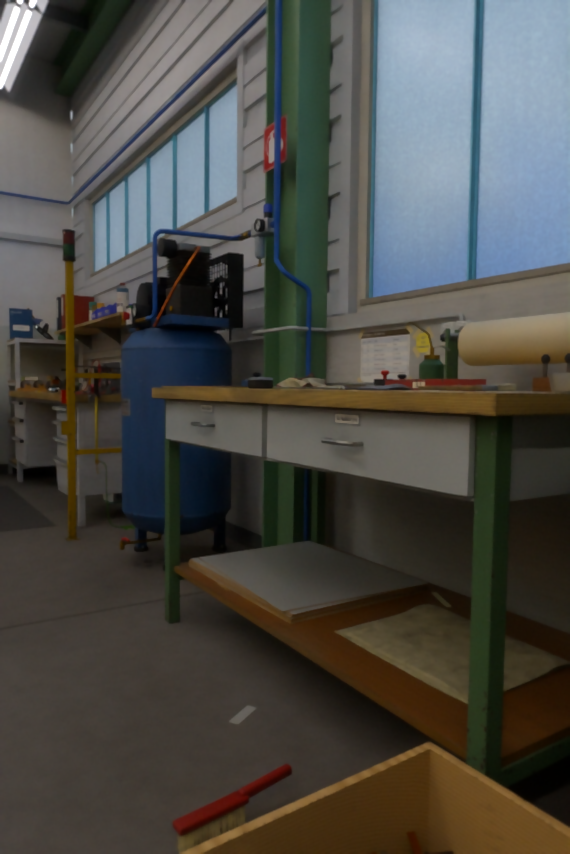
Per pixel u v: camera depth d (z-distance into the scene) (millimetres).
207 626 2377
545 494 1207
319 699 1828
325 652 1629
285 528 3052
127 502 3163
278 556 2442
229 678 1954
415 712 1331
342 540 2819
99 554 3378
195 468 3081
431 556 2358
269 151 2873
